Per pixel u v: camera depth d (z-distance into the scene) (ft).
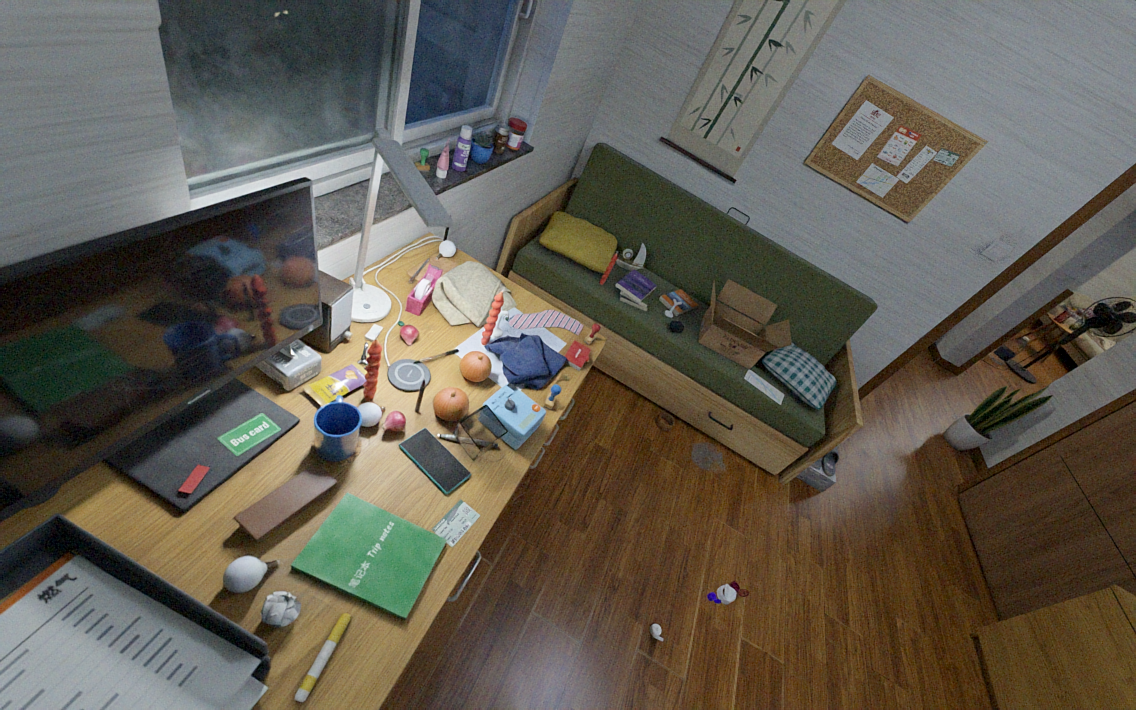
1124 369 9.338
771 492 7.989
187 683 1.922
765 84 7.357
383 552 2.756
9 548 1.897
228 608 2.351
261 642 1.989
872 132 7.162
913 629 7.135
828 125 7.366
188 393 2.509
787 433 7.583
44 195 1.985
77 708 1.767
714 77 7.553
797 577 6.970
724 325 7.289
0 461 1.843
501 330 4.444
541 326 4.745
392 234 4.589
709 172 8.372
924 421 11.833
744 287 8.560
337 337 3.576
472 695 4.518
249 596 2.414
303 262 2.821
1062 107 6.316
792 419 7.401
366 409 3.199
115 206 2.252
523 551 5.666
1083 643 6.073
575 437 7.177
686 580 6.236
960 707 6.511
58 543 2.072
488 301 4.547
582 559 5.882
